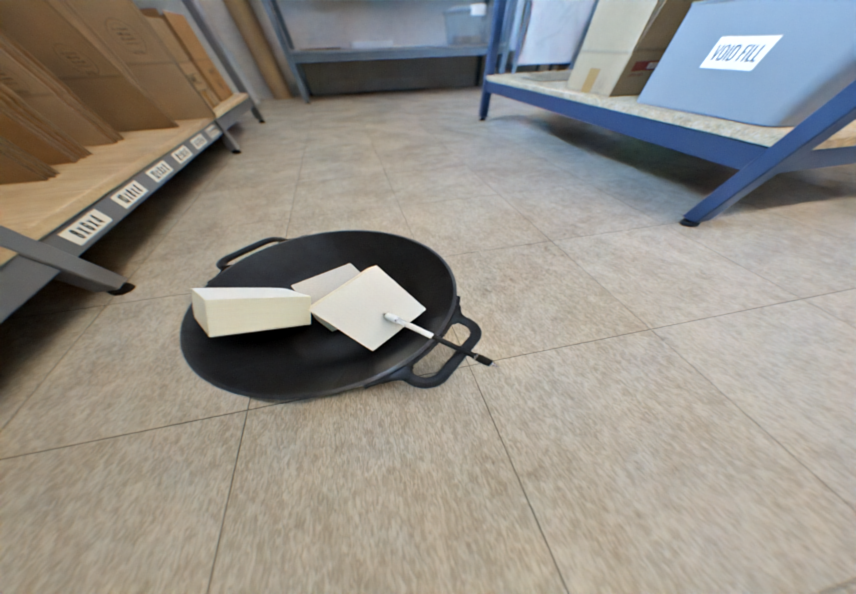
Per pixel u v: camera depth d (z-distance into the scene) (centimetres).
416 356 23.6
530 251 48.3
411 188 70.3
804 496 22.2
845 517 21.1
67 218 37.5
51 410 29.3
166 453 25.8
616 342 33.7
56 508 22.9
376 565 19.9
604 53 61.6
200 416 28.3
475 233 53.3
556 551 20.2
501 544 20.6
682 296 39.2
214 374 23.2
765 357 31.6
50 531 21.8
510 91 96.0
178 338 36.0
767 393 28.5
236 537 21.3
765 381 29.4
